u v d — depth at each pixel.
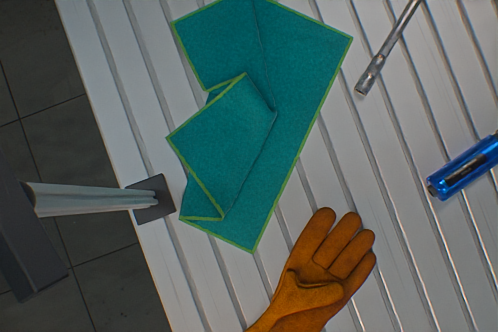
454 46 1.021
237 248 1.008
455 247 1.007
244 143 1.010
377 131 1.015
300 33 1.021
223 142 1.012
